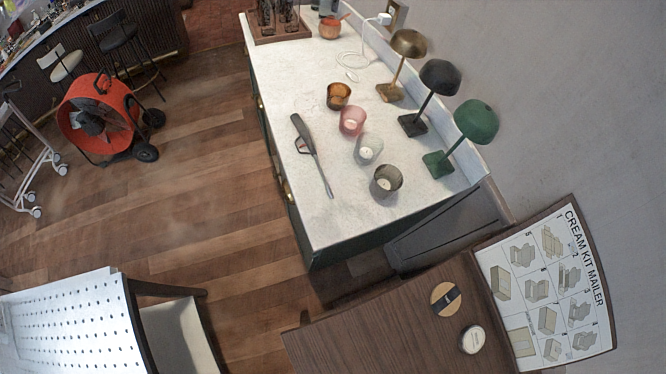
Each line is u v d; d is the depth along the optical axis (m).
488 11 0.397
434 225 0.892
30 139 1.345
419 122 0.688
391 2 0.643
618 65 0.173
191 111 1.744
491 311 0.487
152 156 1.429
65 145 1.415
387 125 0.692
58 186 1.228
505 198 0.540
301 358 0.420
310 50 0.834
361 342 0.450
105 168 1.398
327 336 0.450
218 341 1.043
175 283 1.151
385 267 1.369
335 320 0.469
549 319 0.357
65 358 0.284
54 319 0.337
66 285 0.417
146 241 1.228
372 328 0.467
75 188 1.265
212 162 1.553
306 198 0.554
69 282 0.426
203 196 1.431
